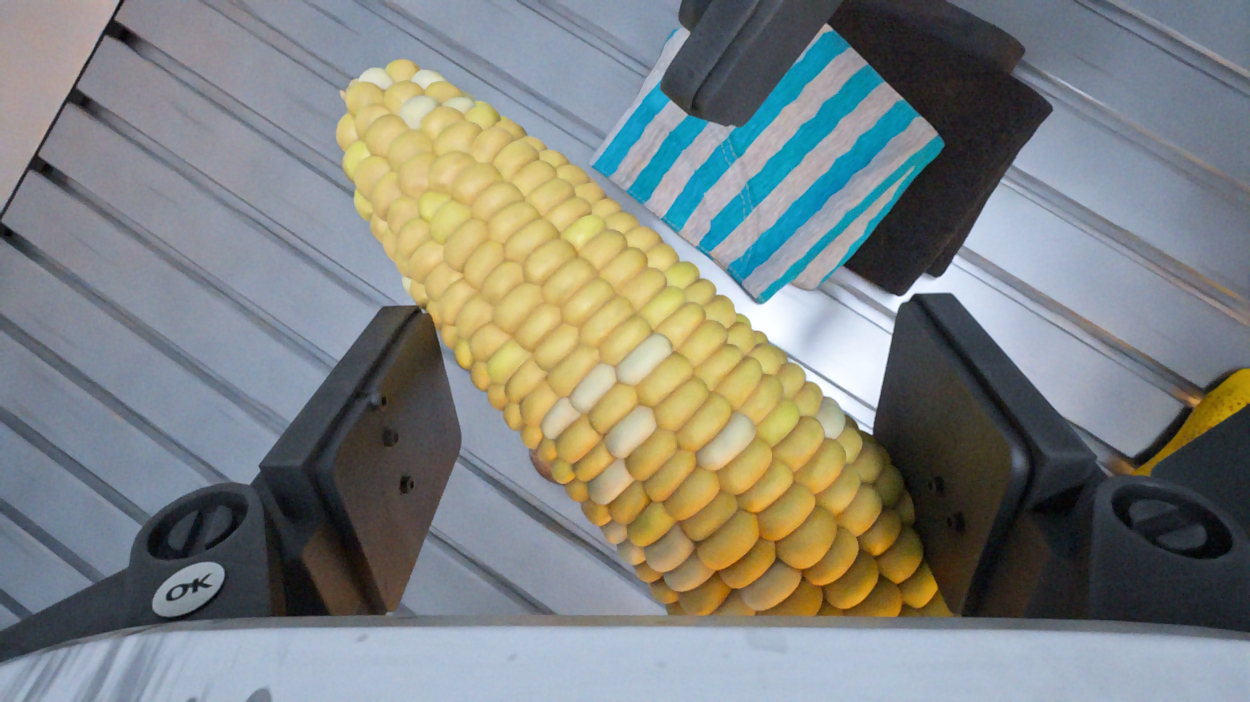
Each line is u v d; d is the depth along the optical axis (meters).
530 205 0.095
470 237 0.093
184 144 0.354
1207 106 0.297
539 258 0.091
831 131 0.292
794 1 0.078
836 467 0.089
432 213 0.097
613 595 0.329
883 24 0.291
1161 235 0.300
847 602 0.086
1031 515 0.067
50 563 0.364
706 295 0.099
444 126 0.100
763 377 0.094
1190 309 0.298
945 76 0.287
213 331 0.352
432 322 0.102
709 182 0.312
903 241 0.296
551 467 0.102
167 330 0.355
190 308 0.354
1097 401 0.303
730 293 0.321
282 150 0.348
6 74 0.330
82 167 0.361
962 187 0.287
